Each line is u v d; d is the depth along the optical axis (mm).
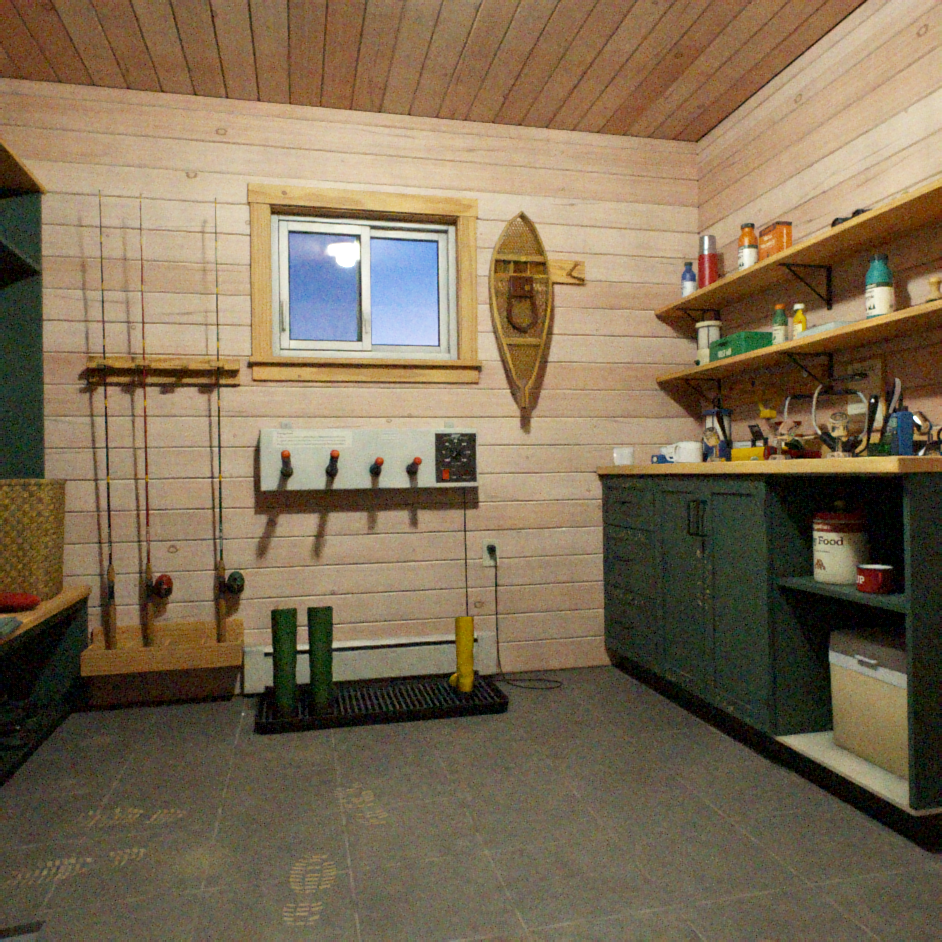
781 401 2818
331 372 3075
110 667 2719
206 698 2957
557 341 3311
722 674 2409
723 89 2999
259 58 2726
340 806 1975
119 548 2900
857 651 1987
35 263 2753
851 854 1690
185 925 1461
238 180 3012
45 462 2844
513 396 3263
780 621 2161
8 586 2444
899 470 1662
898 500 2255
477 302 3217
